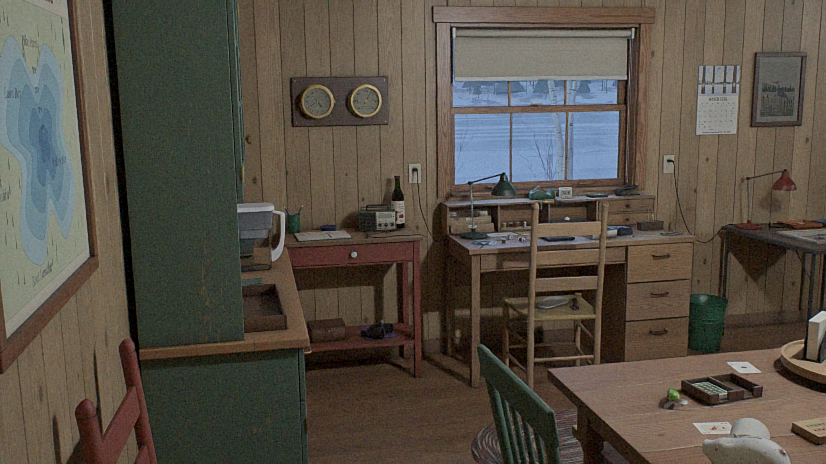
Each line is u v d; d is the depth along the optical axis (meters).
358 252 4.079
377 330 4.236
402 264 4.479
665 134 4.758
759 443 1.525
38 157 1.293
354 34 4.269
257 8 4.141
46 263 1.310
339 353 4.550
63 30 1.516
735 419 1.897
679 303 4.269
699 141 4.814
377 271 4.524
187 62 2.059
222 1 2.051
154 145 2.076
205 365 2.205
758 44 4.787
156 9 2.021
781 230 4.643
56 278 1.369
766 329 5.038
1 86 1.119
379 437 3.534
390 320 4.591
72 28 1.569
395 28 4.310
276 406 2.269
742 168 4.908
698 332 4.610
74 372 1.501
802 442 1.769
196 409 2.221
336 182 4.386
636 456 1.742
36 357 1.254
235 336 2.209
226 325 2.198
